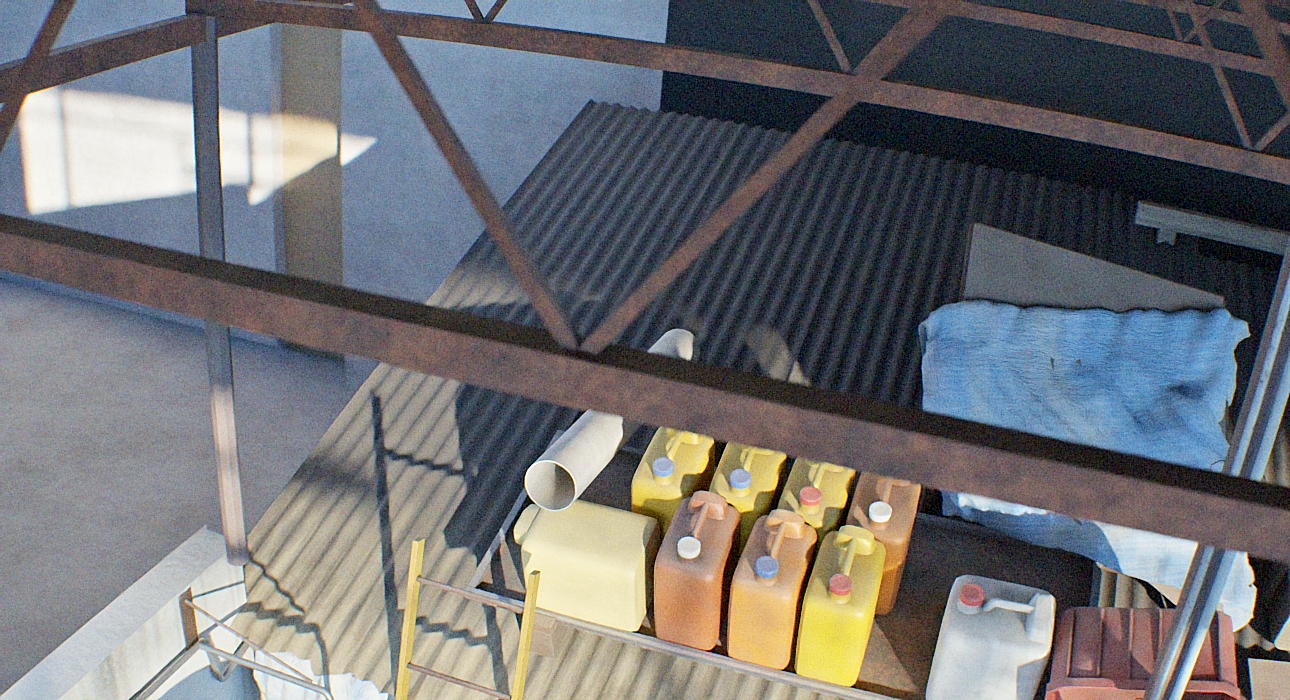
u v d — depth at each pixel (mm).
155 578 3454
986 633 3102
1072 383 3717
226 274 1254
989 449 1038
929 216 5511
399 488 4191
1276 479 4168
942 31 6854
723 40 7288
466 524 4057
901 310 4966
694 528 3344
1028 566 3724
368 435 4394
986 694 3201
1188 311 3707
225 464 3428
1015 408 3727
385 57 1097
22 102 1275
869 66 965
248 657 3852
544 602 3570
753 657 3418
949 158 7126
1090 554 3557
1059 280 3820
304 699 3753
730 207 1048
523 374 1159
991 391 3743
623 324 1124
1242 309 4968
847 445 1080
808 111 7292
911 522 3435
